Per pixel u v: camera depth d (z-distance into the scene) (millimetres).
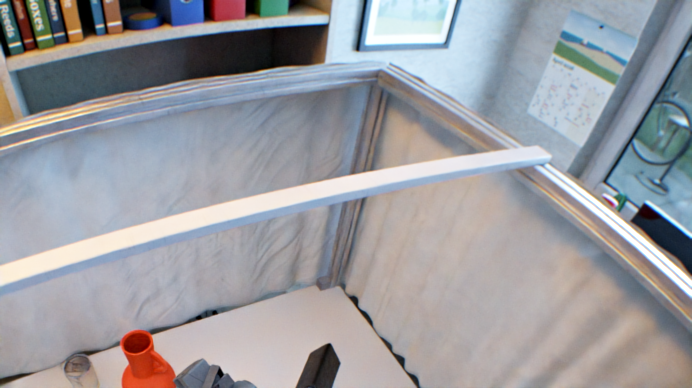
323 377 1197
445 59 1400
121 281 1147
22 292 1049
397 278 1167
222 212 508
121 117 759
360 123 999
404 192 1023
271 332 1360
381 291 1281
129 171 913
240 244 1206
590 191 597
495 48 1414
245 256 1249
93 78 1053
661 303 505
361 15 1178
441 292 1038
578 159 1429
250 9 863
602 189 1430
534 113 1480
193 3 779
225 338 1349
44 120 725
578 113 1312
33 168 811
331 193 531
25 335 1154
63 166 843
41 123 709
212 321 1389
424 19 1231
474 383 1023
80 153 829
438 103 756
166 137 882
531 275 774
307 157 1055
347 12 1158
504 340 893
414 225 1028
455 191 871
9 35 714
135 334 1029
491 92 1593
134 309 1255
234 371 1279
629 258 536
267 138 973
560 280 707
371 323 2322
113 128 822
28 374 1666
